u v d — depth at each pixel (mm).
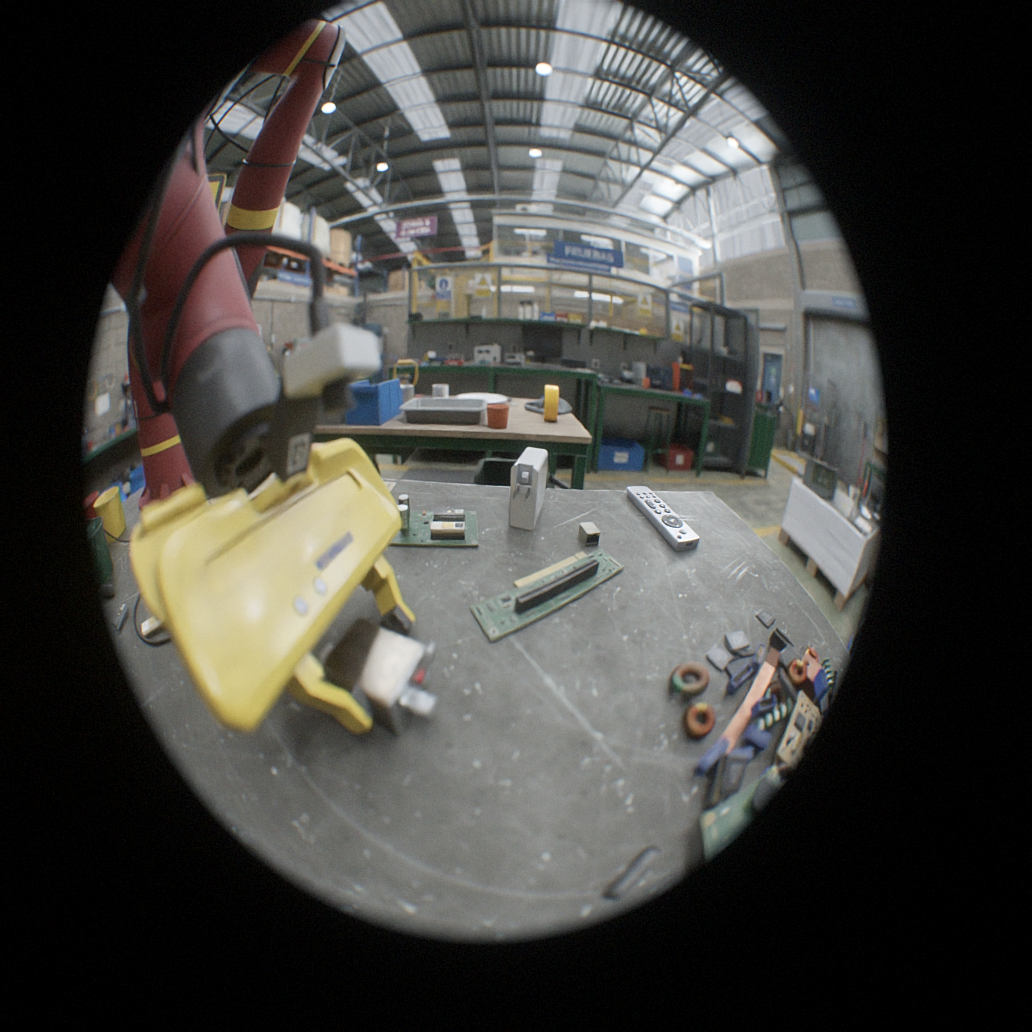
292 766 86
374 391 1005
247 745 82
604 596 232
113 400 1105
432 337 3592
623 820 71
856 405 1836
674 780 81
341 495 189
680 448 3366
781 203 2761
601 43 2116
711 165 4866
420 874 53
